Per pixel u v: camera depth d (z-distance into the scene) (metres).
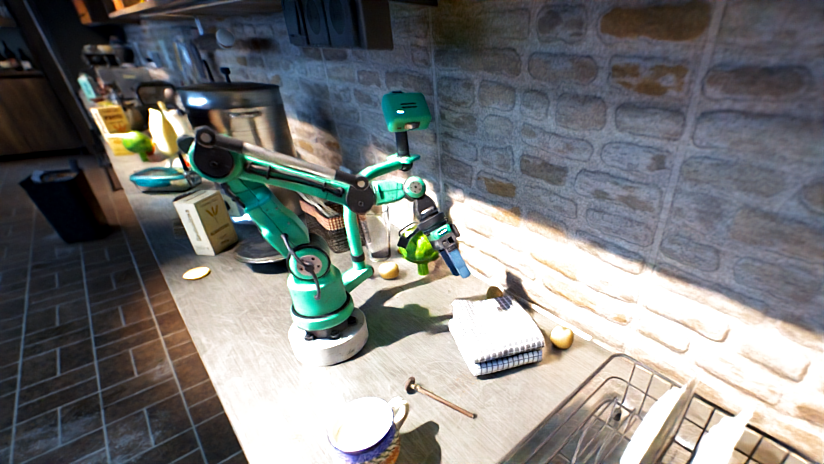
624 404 0.667
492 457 0.572
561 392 0.683
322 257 0.654
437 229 0.685
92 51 3.893
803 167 0.461
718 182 0.529
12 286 2.465
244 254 0.976
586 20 0.580
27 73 4.586
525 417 0.635
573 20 0.590
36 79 4.649
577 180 0.692
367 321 0.843
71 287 2.473
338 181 0.590
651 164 0.586
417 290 0.954
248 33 1.587
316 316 0.693
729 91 0.481
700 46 0.490
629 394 0.680
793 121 0.449
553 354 0.767
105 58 3.943
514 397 0.671
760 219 0.507
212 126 1.085
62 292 2.422
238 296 0.912
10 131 4.659
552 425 0.619
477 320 0.747
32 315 2.218
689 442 0.602
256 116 1.081
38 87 4.683
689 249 0.590
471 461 0.566
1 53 4.663
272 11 1.271
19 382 1.792
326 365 0.721
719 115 0.499
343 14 0.571
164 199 1.441
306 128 1.520
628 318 0.727
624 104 0.585
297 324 0.697
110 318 2.213
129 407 1.688
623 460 0.433
